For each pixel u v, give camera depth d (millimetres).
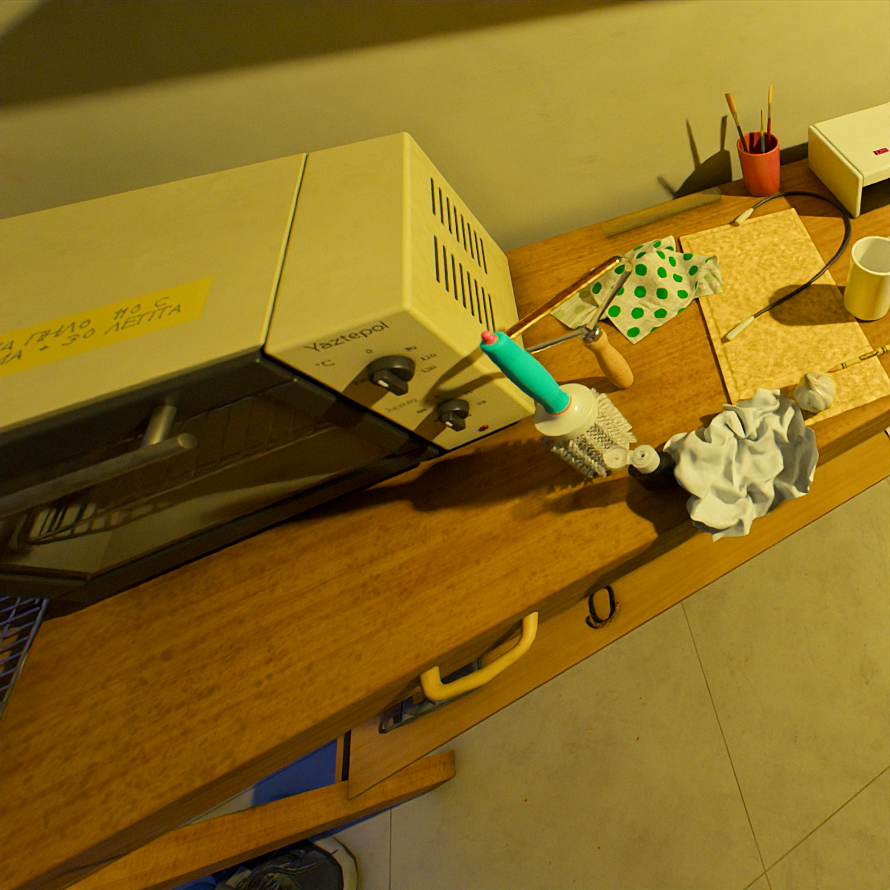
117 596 429
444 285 441
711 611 1084
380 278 380
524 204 705
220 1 429
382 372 374
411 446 467
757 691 995
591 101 649
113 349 334
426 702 757
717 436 484
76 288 368
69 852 333
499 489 494
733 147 819
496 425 512
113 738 370
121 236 405
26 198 454
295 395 367
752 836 866
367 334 363
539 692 988
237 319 352
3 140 423
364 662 402
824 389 528
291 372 358
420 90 547
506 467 509
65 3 389
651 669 1015
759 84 758
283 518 451
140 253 393
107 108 440
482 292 527
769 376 581
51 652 402
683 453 470
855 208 758
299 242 404
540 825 869
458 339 422
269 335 344
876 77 866
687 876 834
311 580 439
